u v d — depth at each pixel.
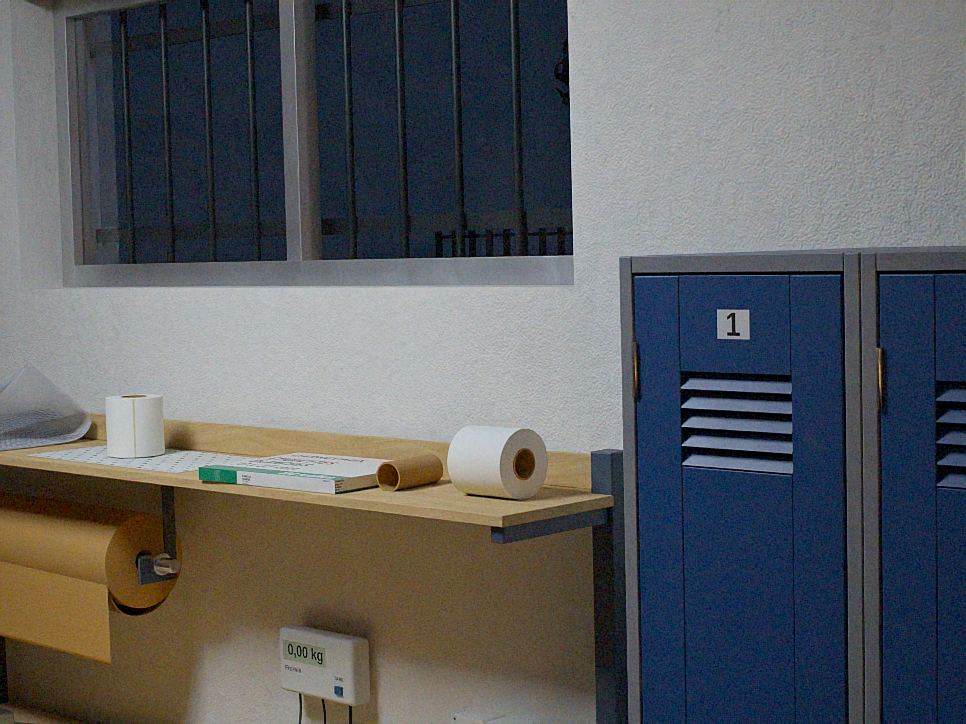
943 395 1.670
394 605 2.953
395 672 2.963
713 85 2.438
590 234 2.608
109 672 3.547
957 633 1.673
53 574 3.266
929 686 1.697
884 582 1.724
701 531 1.874
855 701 1.755
